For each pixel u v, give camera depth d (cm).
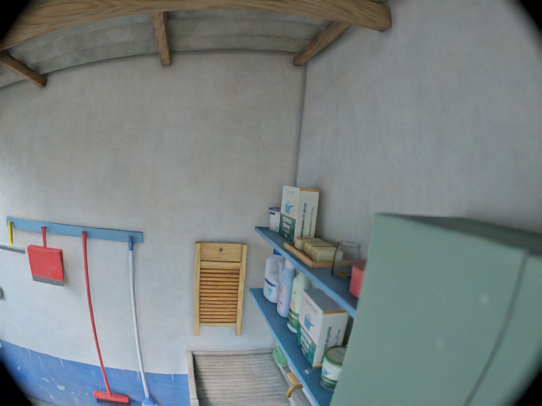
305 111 152.5
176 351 150.2
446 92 59.4
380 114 88.1
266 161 154.4
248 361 149.4
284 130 155.4
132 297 134.4
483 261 24.7
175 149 139.5
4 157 106.0
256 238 157.5
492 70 44.1
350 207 103.9
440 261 31.2
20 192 112.6
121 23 84.3
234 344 160.8
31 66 94.1
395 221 40.9
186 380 153.9
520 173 39.6
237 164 149.9
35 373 118.2
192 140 141.6
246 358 152.1
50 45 83.6
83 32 86.6
